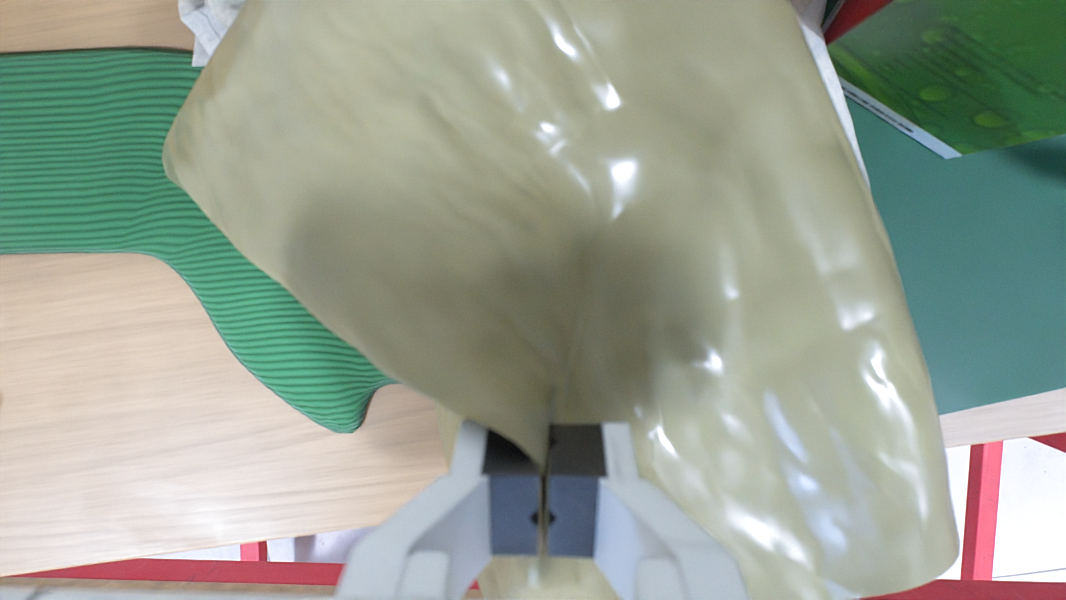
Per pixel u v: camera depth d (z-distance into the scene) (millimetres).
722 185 145
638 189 150
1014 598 428
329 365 248
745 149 143
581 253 143
